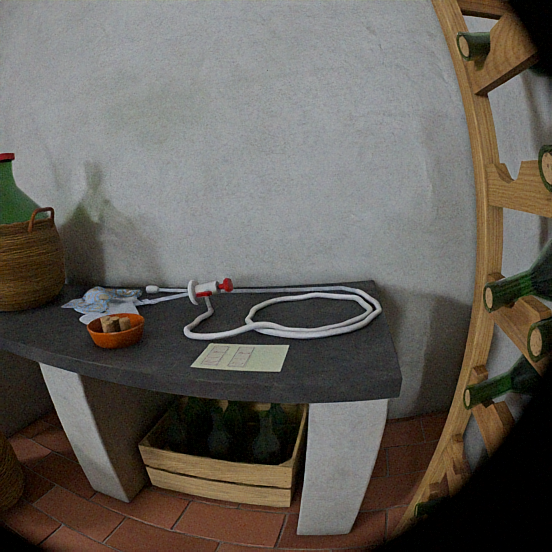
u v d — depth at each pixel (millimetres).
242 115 1003
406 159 844
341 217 934
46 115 1285
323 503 480
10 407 1003
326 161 932
